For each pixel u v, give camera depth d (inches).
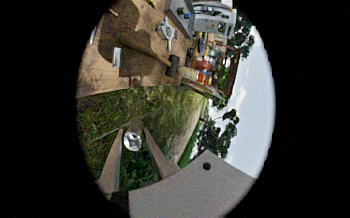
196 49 27.81
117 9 3.34
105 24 3.17
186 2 10.47
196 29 76.05
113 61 5.13
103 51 4.18
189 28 16.05
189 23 15.54
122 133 3.33
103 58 4.45
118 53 5.17
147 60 10.13
